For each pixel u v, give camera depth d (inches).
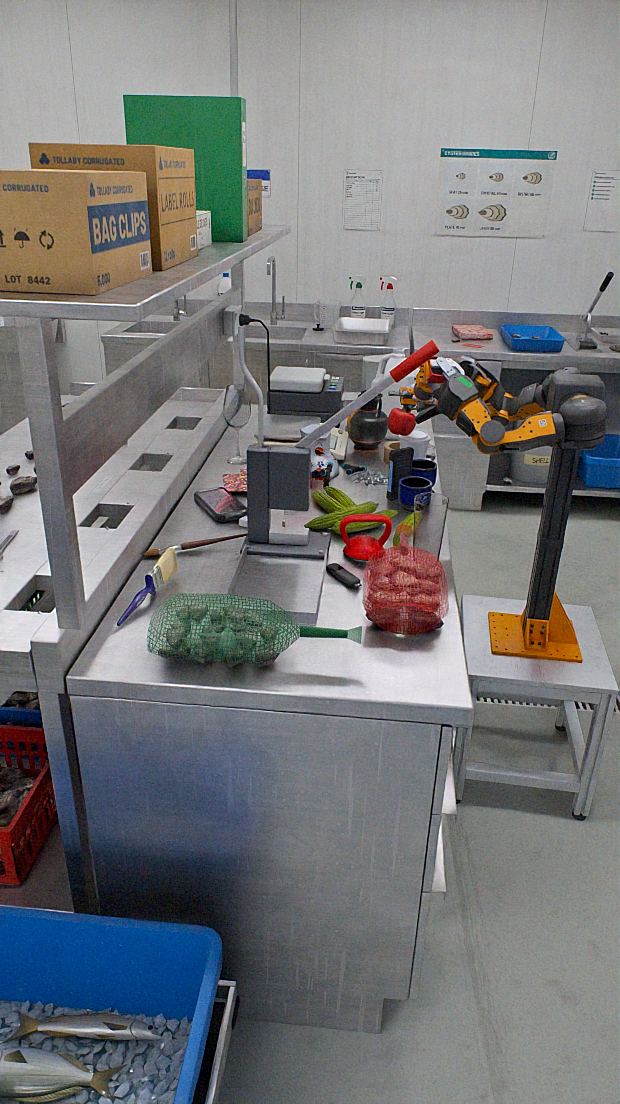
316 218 167.39
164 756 54.72
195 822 57.27
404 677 53.25
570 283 168.30
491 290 170.47
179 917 62.08
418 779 53.45
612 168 157.94
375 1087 62.63
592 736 83.74
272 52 154.65
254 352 156.93
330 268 171.63
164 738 53.99
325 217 167.13
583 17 147.36
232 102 71.17
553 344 151.22
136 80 159.08
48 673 52.43
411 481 80.49
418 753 52.45
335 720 51.88
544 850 85.03
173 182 55.52
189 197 60.14
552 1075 63.79
